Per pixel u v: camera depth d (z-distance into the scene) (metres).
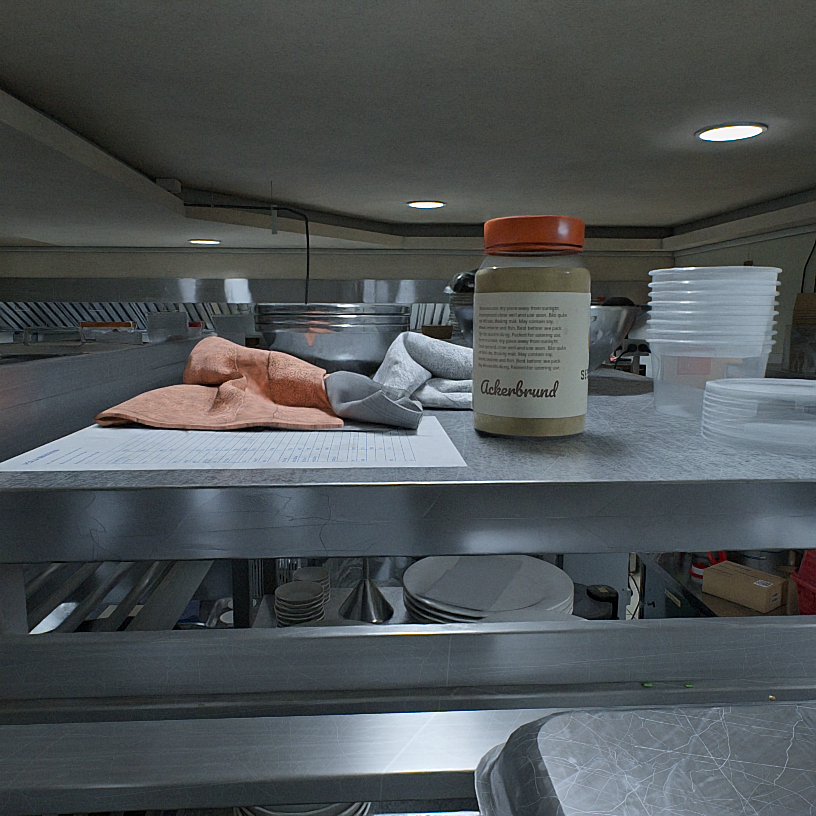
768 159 2.446
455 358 0.711
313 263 4.300
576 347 0.518
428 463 0.438
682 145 2.245
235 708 0.337
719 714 0.280
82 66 1.538
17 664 0.336
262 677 0.345
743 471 0.420
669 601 2.853
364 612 1.404
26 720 0.332
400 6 1.233
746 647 0.358
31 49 1.439
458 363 0.711
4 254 4.186
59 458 0.450
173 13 1.264
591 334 0.806
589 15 1.268
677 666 0.357
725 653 0.358
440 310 4.897
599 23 1.302
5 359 1.035
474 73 1.576
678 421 0.614
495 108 1.845
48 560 0.384
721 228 3.563
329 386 0.608
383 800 0.288
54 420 0.585
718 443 0.510
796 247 3.176
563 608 1.337
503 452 0.475
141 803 0.281
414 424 0.549
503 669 0.352
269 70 1.560
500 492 0.394
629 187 2.996
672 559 2.943
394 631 0.348
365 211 3.728
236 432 0.549
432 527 0.394
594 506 0.398
